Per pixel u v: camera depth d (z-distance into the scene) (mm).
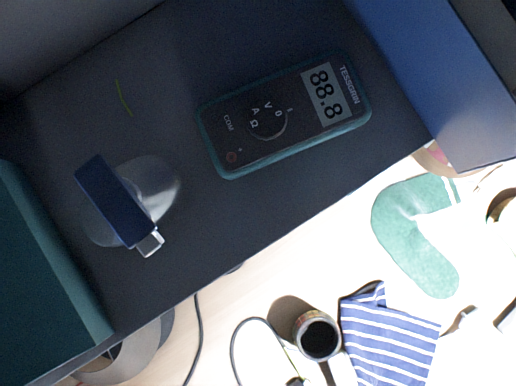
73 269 1001
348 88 1015
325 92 1015
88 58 1052
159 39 1052
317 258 1960
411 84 993
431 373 1951
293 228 1044
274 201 1045
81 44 1018
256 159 1013
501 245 1957
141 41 1052
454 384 1950
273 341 1954
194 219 1045
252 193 1045
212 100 1019
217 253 1043
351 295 1957
